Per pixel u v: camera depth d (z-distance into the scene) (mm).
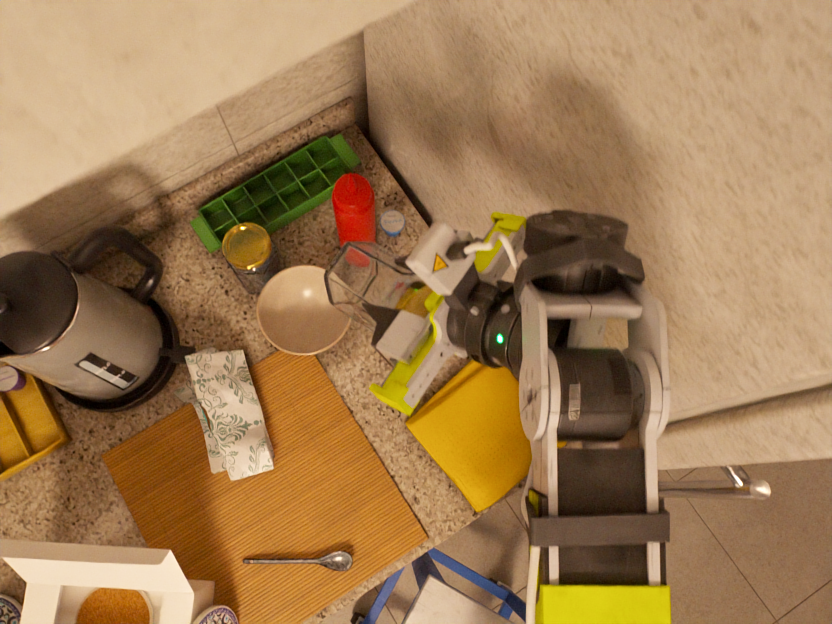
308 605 726
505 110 523
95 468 768
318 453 770
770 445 449
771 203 328
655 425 307
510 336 389
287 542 743
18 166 233
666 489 748
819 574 1590
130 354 705
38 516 753
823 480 1650
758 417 445
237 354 782
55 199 702
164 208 809
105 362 671
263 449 744
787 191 314
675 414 575
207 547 742
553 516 300
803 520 1624
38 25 190
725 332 423
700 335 451
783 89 285
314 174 850
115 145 252
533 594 297
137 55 220
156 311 802
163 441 773
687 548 1605
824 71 264
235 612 724
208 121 731
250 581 732
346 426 779
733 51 298
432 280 378
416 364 430
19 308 585
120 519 753
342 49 754
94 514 754
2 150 223
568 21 391
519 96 491
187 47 229
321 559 732
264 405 785
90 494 760
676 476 1651
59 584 658
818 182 296
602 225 344
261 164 846
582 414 304
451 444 756
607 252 318
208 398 746
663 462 631
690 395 510
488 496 736
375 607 1378
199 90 251
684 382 507
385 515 752
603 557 306
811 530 1617
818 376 383
